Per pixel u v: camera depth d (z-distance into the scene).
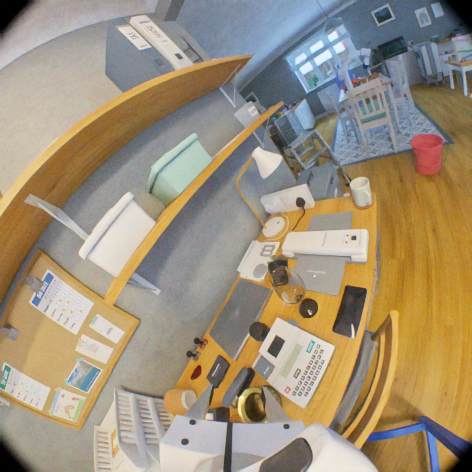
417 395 0.346
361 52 1.201
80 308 0.396
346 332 0.345
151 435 0.309
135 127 0.472
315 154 1.588
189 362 0.640
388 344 0.244
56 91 0.290
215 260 0.784
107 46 0.286
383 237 1.028
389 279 0.832
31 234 0.271
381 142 1.626
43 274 0.320
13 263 0.226
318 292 0.470
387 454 0.247
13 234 0.193
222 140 0.819
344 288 0.434
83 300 0.406
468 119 0.614
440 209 0.725
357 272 0.432
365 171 1.576
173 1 0.407
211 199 0.775
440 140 0.706
